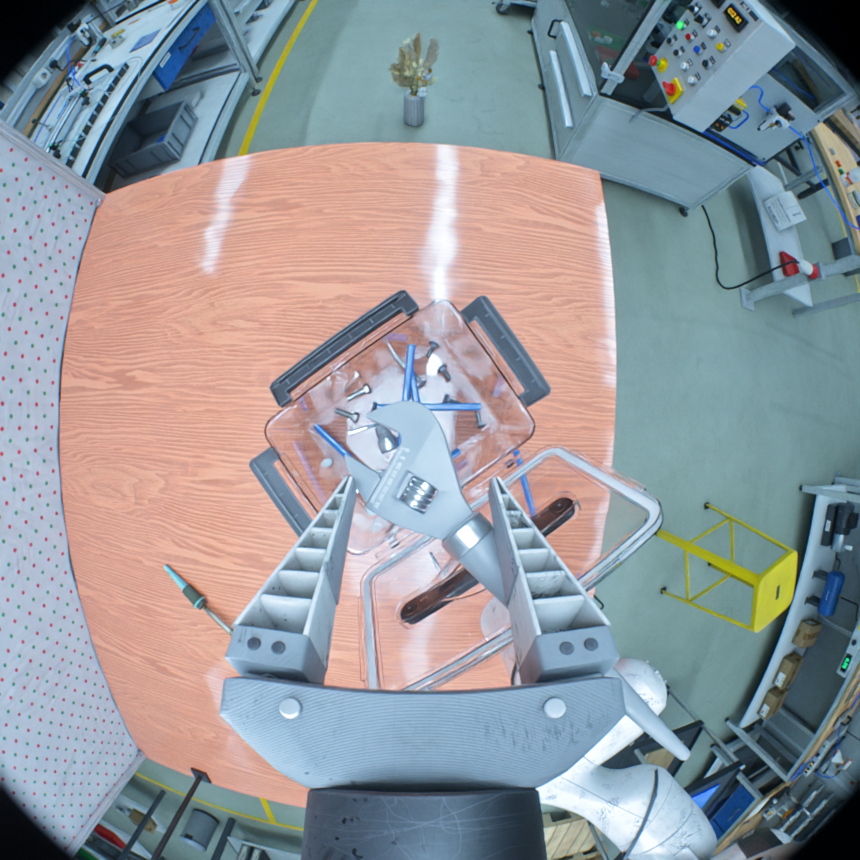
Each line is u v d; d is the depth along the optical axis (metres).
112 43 0.464
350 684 0.664
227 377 0.630
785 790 0.878
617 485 0.332
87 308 0.602
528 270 0.645
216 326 0.624
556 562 0.128
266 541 0.645
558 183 0.640
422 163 0.627
